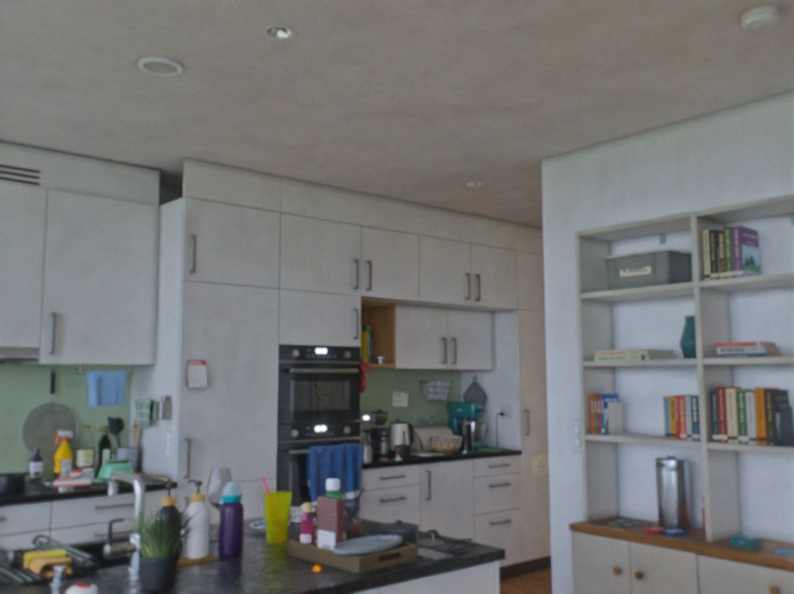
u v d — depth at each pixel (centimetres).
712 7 256.1
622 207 388.7
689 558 312.4
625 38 278.2
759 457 330.1
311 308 469.0
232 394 430.0
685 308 359.6
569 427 403.2
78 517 372.5
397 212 521.3
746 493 333.2
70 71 307.4
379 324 554.3
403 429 547.9
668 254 343.4
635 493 372.3
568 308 409.0
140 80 316.0
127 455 427.8
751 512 331.1
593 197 402.2
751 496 331.5
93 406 410.9
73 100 338.8
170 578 197.1
